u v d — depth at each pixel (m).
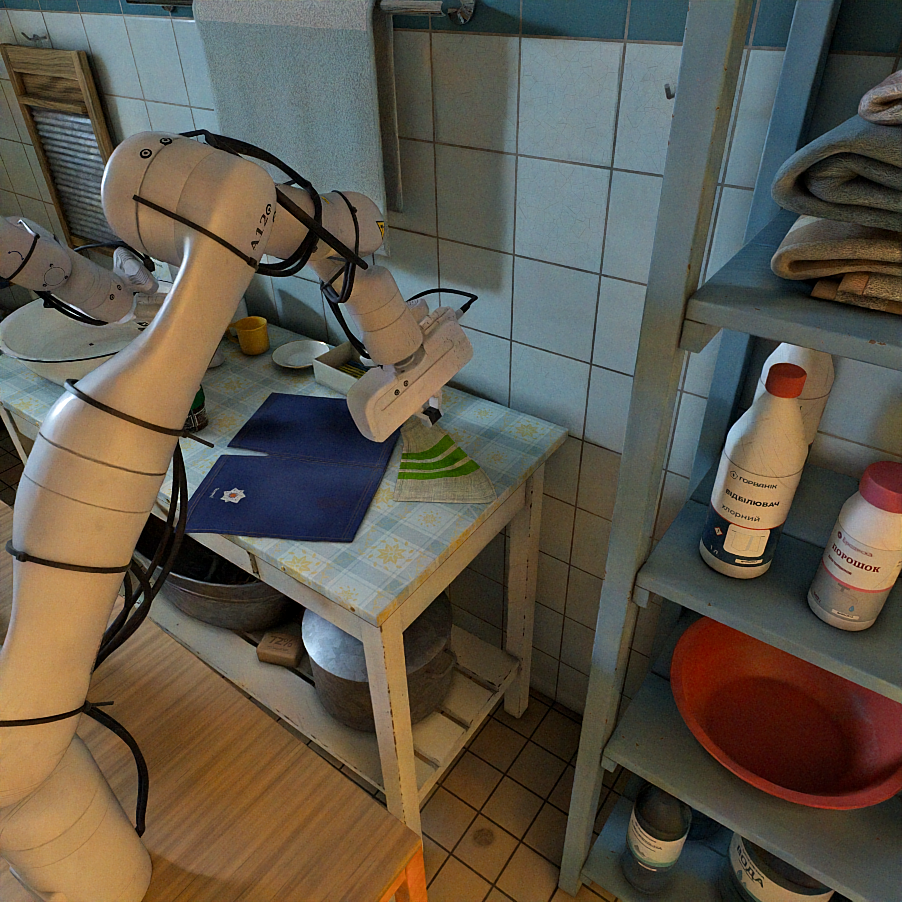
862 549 0.687
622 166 0.951
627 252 1.008
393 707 1.070
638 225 0.979
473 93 1.027
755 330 0.601
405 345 0.902
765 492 0.733
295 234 0.671
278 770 0.808
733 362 0.944
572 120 0.961
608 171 0.966
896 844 0.917
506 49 0.966
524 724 1.625
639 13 0.848
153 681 0.909
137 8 1.351
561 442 1.199
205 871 0.722
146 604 0.637
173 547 0.658
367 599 0.908
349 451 1.164
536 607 1.537
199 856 0.734
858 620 0.734
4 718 0.495
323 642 1.330
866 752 0.989
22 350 1.363
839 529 0.708
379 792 1.505
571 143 0.977
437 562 0.971
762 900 1.093
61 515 0.493
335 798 0.780
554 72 0.943
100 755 0.828
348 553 0.976
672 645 1.180
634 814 1.138
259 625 1.574
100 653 0.603
